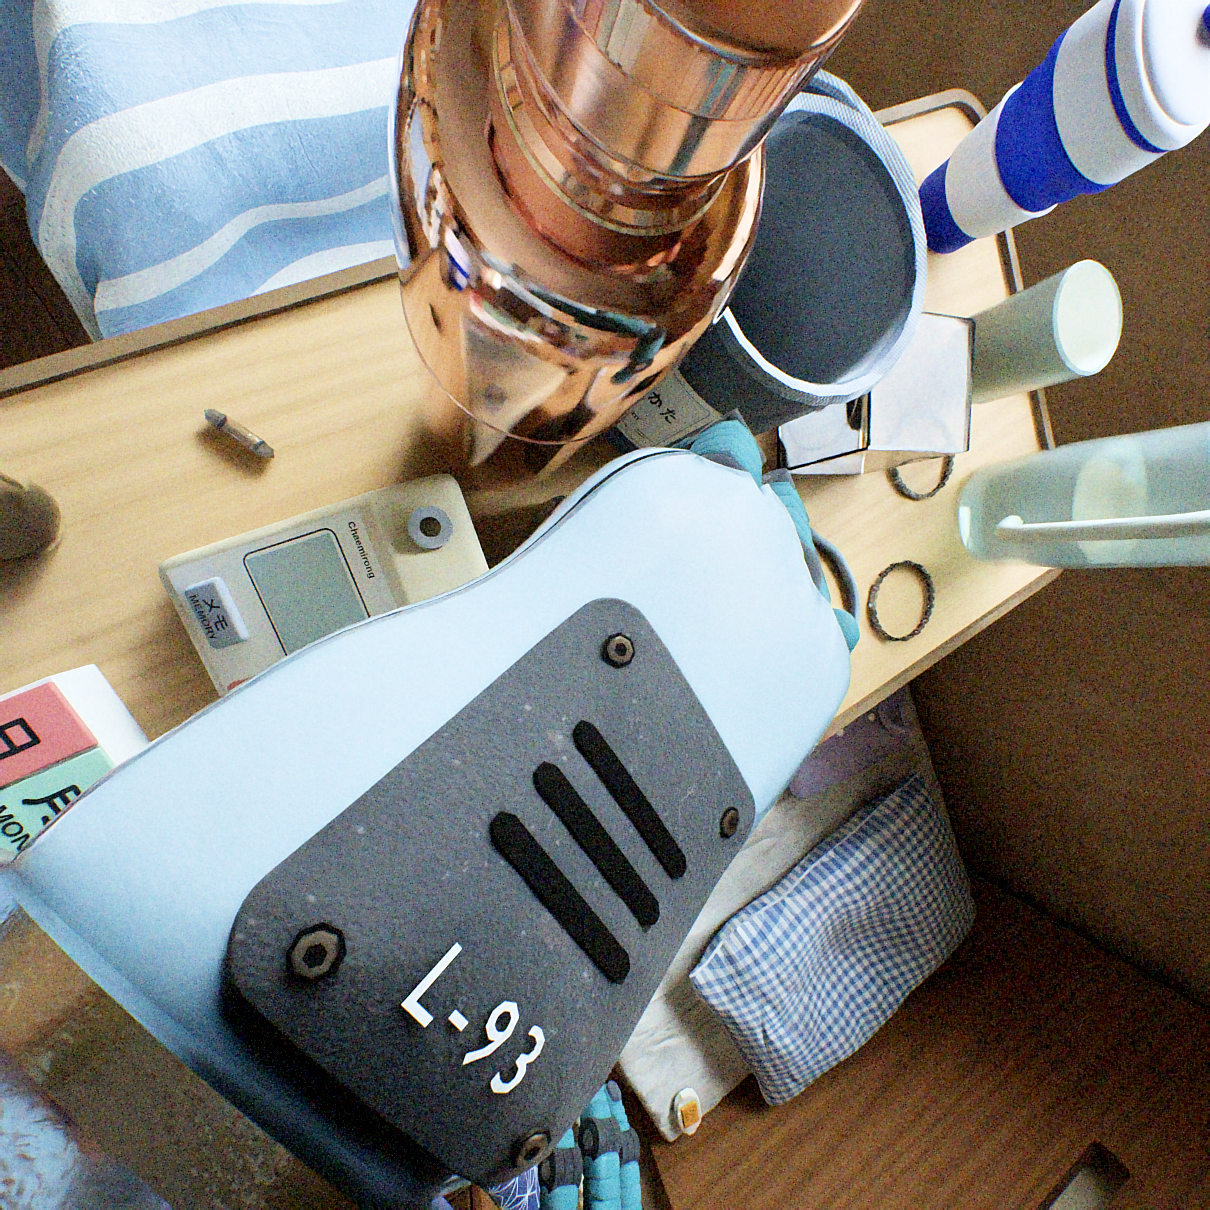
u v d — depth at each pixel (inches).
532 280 3.21
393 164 3.34
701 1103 33.28
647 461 2.38
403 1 16.53
